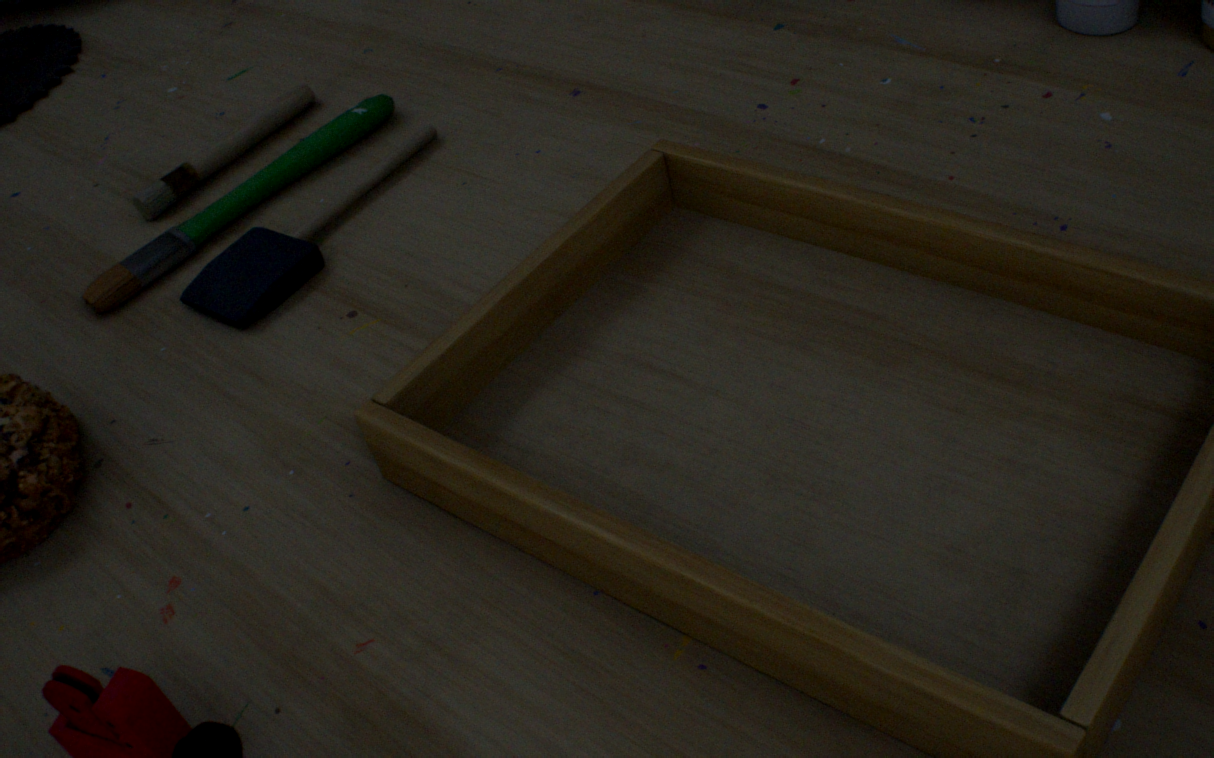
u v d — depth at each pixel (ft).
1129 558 1.188
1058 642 1.138
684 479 1.397
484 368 1.573
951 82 1.934
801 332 1.538
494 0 2.519
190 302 1.872
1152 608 1.037
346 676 1.310
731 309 1.599
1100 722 1.003
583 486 1.421
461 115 2.176
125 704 1.148
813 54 2.085
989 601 1.190
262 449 1.616
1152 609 1.037
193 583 1.459
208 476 1.599
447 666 1.294
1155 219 1.588
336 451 1.583
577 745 1.191
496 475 1.327
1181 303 1.331
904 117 1.885
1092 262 1.381
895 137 1.849
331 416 1.637
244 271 1.874
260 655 1.355
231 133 2.216
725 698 1.197
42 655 1.419
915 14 2.122
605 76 2.172
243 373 1.749
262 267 1.871
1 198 2.357
